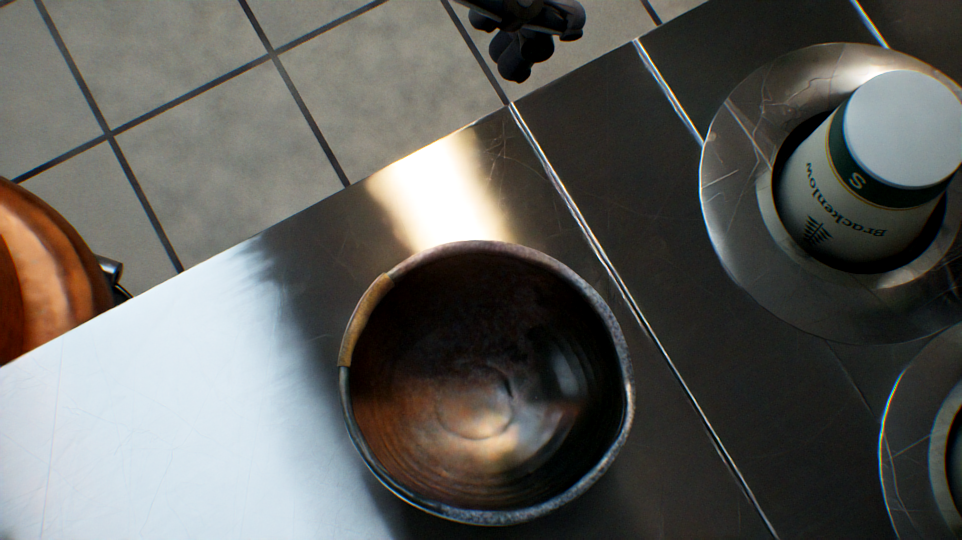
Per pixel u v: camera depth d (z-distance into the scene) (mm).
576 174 765
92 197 1710
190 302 737
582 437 689
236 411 722
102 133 1734
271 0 1792
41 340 1392
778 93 780
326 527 707
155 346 730
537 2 505
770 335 743
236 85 1757
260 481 713
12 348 1355
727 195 762
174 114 1744
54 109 1741
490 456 700
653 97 779
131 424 719
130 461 713
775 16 795
